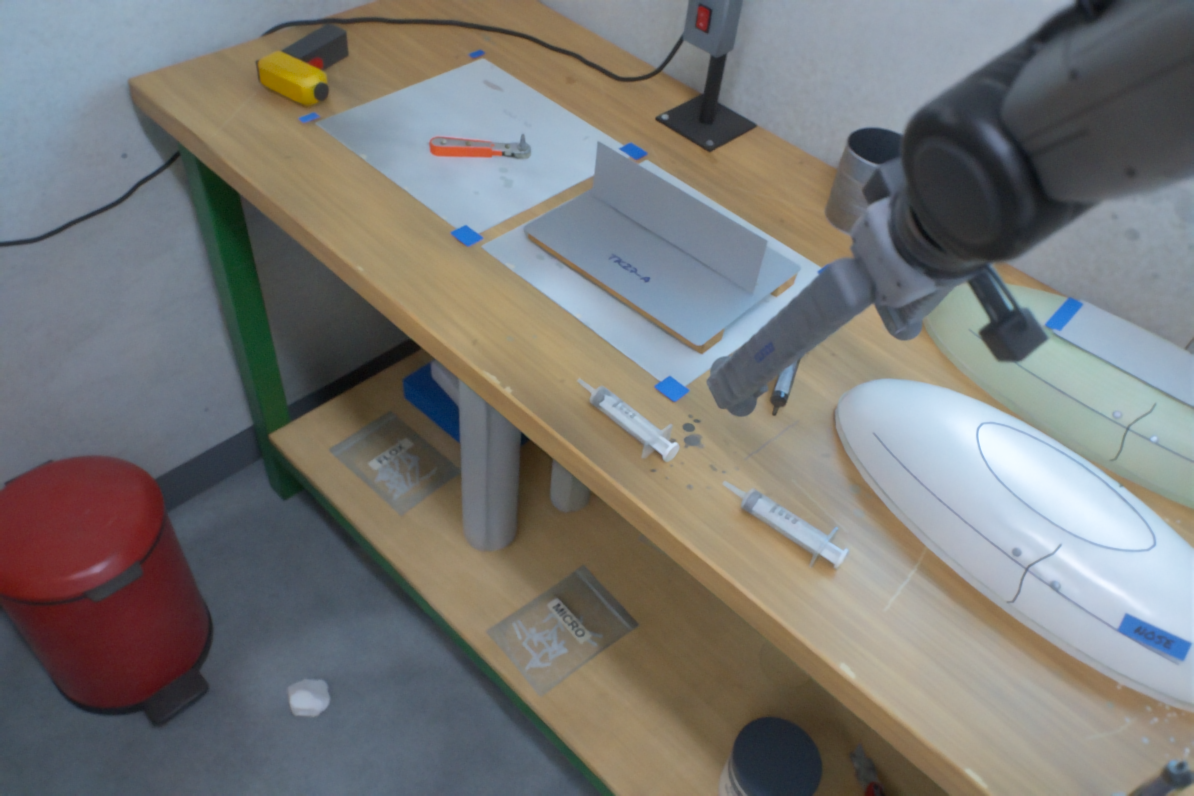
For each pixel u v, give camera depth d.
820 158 1.299
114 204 1.341
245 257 1.472
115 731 1.559
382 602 1.753
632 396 0.964
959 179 0.436
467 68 1.360
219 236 1.416
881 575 0.845
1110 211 1.063
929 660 0.793
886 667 0.785
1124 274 1.086
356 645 1.692
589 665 1.486
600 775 1.376
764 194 1.220
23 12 1.178
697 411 0.958
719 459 0.918
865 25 1.160
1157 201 1.024
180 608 1.523
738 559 0.843
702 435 0.937
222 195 1.380
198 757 1.542
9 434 1.497
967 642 0.807
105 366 1.551
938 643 0.804
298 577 1.773
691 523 0.865
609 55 1.425
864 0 1.146
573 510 1.674
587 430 0.928
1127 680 0.790
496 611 1.535
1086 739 0.759
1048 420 0.971
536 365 0.982
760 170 1.256
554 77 1.369
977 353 1.009
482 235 1.116
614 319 1.036
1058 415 0.962
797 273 1.116
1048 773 0.737
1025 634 0.818
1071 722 0.767
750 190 1.223
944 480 0.850
